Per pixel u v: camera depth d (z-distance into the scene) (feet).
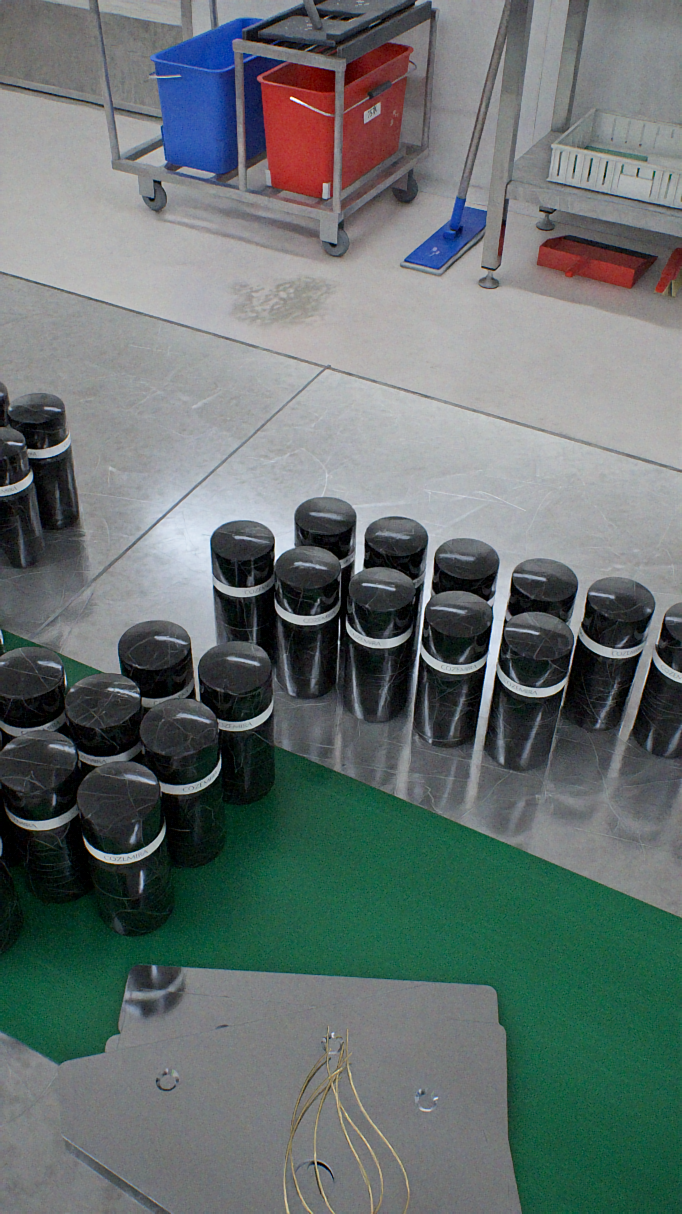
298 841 1.532
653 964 1.407
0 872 1.316
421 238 9.454
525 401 7.537
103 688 1.417
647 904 1.473
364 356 7.929
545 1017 1.349
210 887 1.472
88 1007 1.342
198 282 8.718
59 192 9.962
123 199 9.886
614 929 1.443
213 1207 1.160
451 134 9.892
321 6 8.860
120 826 1.263
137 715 1.399
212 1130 1.218
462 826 1.559
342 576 1.741
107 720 1.376
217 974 1.368
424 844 1.534
